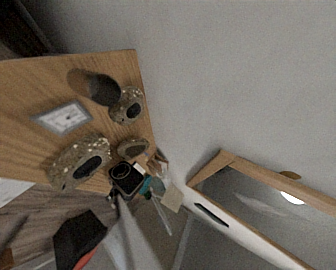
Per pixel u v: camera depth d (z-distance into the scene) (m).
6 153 0.117
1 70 0.094
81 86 0.113
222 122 0.207
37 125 0.129
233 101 0.167
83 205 1.198
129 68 0.213
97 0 0.189
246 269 1.080
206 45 0.139
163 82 0.228
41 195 0.763
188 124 0.276
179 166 0.573
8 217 0.649
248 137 0.196
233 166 0.251
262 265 0.959
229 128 0.207
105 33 0.231
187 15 0.130
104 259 1.448
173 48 0.167
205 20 0.123
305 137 0.143
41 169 0.152
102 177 0.281
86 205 1.243
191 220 3.471
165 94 0.250
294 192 0.194
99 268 1.294
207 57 0.147
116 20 0.193
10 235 0.064
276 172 0.212
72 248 0.885
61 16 0.285
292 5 0.087
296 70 0.108
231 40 0.122
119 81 0.205
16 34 0.427
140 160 0.464
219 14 0.114
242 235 0.821
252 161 0.230
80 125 0.165
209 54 0.144
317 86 0.107
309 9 0.084
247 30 0.110
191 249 2.563
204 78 0.170
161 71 0.211
